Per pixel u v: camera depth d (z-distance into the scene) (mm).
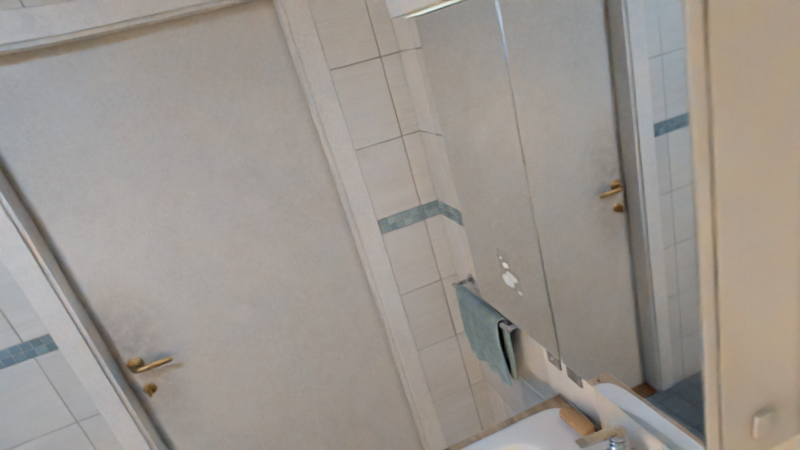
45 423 1519
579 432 1193
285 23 1434
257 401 1825
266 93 1542
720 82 470
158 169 1503
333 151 1568
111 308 1570
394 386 2006
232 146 1552
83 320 1503
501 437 1264
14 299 1397
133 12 1297
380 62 1544
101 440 1589
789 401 658
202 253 1613
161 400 1706
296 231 1693
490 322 1453
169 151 1499
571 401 1339
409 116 1622
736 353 593
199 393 1744
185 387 1721
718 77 467
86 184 1451
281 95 1557
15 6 1225
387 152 1632
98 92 1398
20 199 1408
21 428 1501
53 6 1241
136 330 1614
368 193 1646
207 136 1521
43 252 1420
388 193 1673
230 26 1460
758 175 521
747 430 646
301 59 1466
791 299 599
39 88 1351
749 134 501
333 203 1708
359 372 1934
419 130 1655
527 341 1463
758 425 640
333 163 1591
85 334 1492
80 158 1428
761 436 660
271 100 1552
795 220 561
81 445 1573
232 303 1692
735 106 484
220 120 1521
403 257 1760
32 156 1389
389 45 1539
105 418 1569
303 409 1897
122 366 1631
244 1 1422
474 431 2099
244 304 1706
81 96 1387
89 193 1460
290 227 1683
